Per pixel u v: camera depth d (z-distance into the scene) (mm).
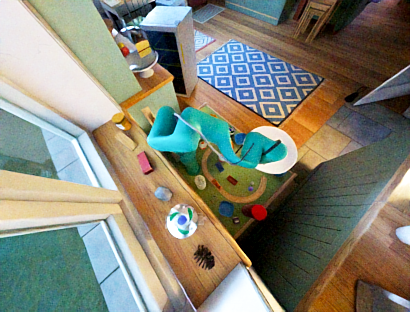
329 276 419
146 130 1143
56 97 460
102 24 562
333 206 691
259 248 898
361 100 1600
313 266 510
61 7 470
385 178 582
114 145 580
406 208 465
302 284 481
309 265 525
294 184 1389
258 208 608
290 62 2122
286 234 799
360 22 2358
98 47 603
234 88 2004
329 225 611
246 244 1083
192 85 1983
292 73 2014
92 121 597
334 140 1537
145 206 465
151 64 828
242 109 1840
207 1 3248
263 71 2089
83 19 520
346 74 1913
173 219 370
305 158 1486
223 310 274
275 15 2468
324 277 428
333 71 1959
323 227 630
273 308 233
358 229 471
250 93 1935
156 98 977
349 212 586
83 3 494
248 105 1851
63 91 461
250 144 421
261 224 1273
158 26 1260
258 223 1281
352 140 1518
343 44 2171
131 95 864
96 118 599
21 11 312
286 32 2447
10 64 353
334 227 581
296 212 914
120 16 1942
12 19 312
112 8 1812
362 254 428
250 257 891
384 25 2263
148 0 2022
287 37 2385
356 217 535
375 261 418
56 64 406
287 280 545
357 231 468
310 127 1632
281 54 2218
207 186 909
